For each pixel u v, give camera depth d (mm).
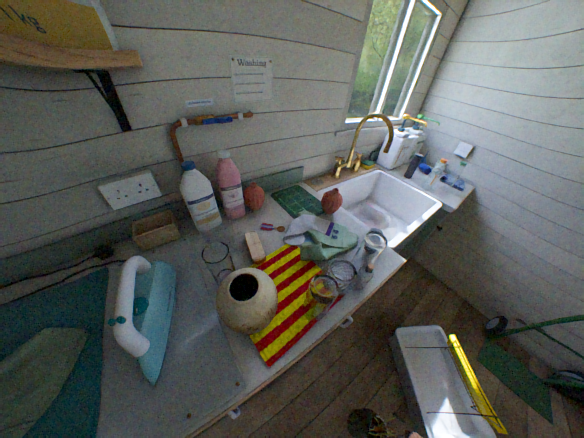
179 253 528
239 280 404
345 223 692
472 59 864
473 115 971
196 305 419
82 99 313
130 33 298
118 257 499
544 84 704
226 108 518
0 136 276
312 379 982
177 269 487
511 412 847
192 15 336
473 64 870
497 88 832
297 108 659
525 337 1082
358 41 610
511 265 1053
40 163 324
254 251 526
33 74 260
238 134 592
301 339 387
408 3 638
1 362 273
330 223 668
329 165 997
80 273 442
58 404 248
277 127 662
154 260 500
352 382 976
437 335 1081
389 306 1367
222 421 799
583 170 702
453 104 1033
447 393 856
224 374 322
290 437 775
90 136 359
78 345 309
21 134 287
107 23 231
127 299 286
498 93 837
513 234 999
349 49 614
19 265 387
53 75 271
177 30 339
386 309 1358
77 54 187
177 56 371
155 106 409
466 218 1214
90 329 338
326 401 902
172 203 591
